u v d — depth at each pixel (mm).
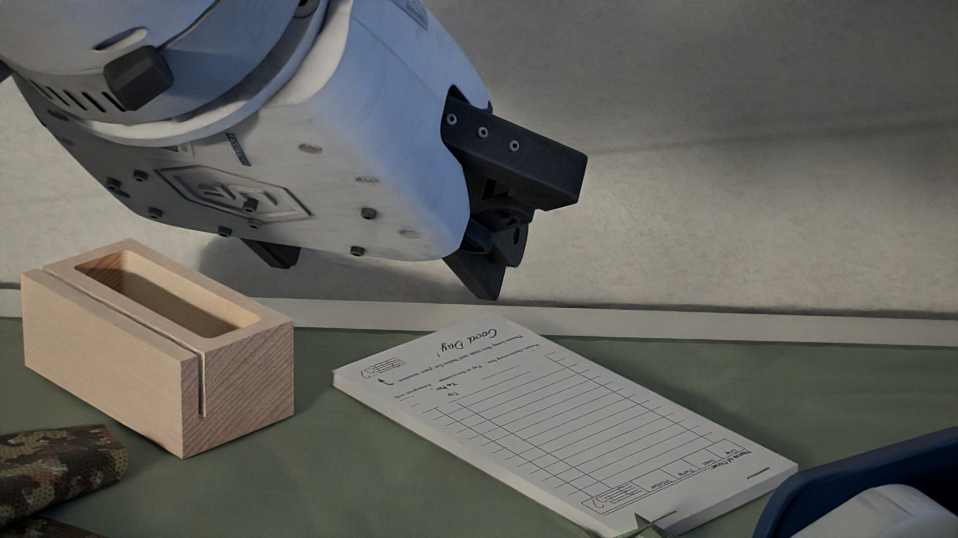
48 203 1016
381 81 516
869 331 977
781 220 1013
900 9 971
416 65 532
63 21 446
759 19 974
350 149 518
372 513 823
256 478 844
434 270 1026
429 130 542
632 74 986
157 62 459
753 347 958
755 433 887
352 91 507
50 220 1020
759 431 889
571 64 985
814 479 691
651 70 985
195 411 847
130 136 503
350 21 504
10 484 802
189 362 837
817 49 979
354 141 516
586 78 987
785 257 1020
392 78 520
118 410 874
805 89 987
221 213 581
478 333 945
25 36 453
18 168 1010
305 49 502
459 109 558
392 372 910
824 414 904
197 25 465
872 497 678
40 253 1027
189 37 467
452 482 846
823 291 1027
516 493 839
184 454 850
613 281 1027
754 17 974
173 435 850
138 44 461
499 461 845
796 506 695
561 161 571
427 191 548
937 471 724
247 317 877
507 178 571
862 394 921
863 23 974
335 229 571
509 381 906
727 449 859
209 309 894
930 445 712
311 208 558
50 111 542
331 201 550
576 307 1032
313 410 895
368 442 872
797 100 989
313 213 562
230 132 517
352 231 570
